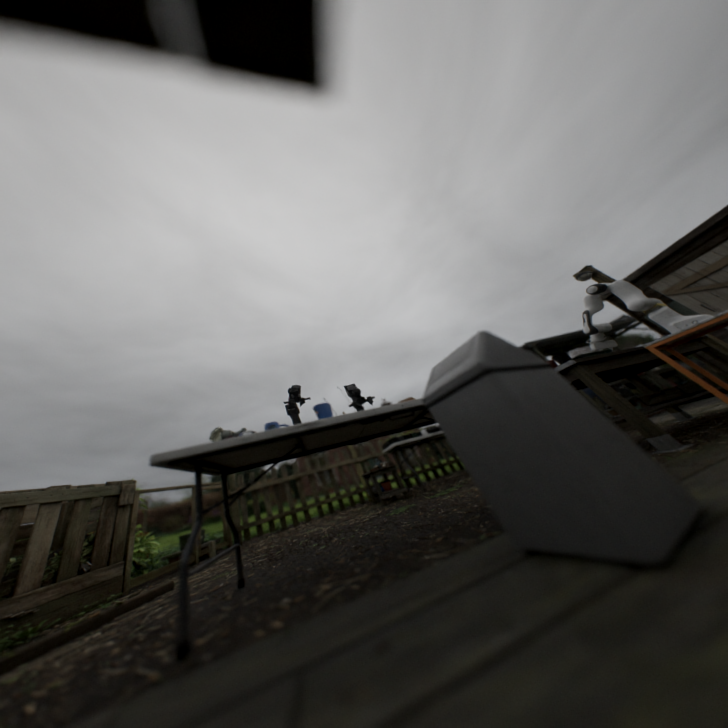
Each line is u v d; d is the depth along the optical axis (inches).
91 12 6.26
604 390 61.78
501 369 29.88
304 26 7.29
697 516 24.67
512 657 15.09
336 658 19.55
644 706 10.76
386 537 51.42
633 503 21.90
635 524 20.27
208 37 7.03
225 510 50.24
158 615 44.15
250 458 55.11
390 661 17.63
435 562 32.25
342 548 53.41
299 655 21.32
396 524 61.28
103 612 50.48
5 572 63.51
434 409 37.34
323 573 40.99
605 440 27.28
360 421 47.03
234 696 18.73
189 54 7.20
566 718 11.17
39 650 41.75
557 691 12.41
